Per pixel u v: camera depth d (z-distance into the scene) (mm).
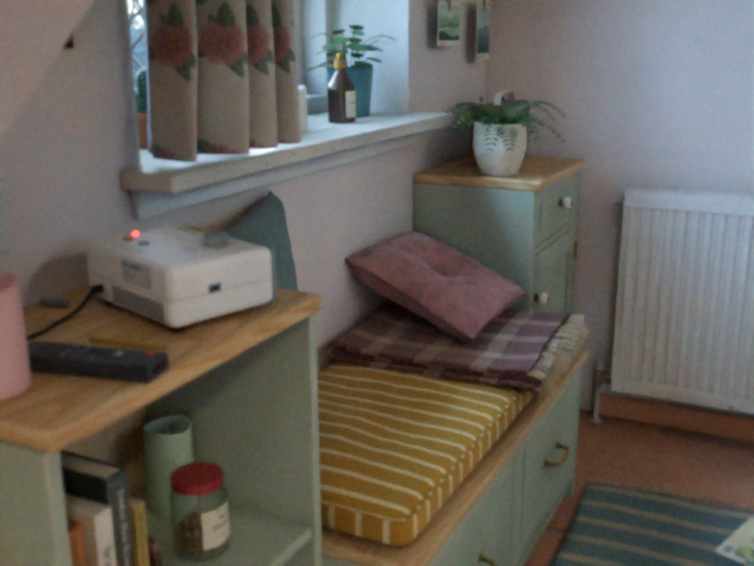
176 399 1436
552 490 2121
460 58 2555
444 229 2347
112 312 1198
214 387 1392
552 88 2679
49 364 978
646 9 2504
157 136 1342
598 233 2726
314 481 1350
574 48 2620
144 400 953
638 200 2546
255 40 1405
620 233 2695
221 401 1393
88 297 1190
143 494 1472
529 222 2236
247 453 1395
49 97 1229
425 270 2062
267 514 1409
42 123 1223
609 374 2752
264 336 1151
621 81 2584
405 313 2197
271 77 1428
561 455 2163
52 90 1232
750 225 2428
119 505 1049
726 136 2493
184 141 1315
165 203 1448
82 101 1284
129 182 1362
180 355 1037
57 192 1262
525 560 2064
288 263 1576
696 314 2554
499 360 1874
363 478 1454
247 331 1120
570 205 2404
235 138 1383
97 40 1296
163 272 1081
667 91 2534
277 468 1375
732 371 2548
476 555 1635
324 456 1520
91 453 1372
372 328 2067
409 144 2271
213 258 1121
